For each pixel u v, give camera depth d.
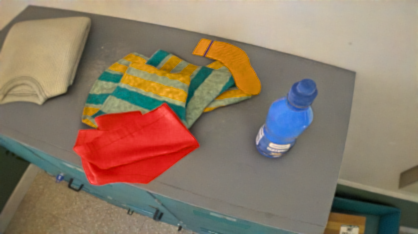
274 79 0.653
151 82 0.576
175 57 0.660
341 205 1.576
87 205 2.180
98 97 0.603
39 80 0.601
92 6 0.745
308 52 0.678
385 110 0.778
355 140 0.989
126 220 2.136
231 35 0.708
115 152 0.522
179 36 0.717
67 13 0.769
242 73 0.635
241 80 0.623
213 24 0.690
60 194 2.213
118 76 0.626
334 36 0.604
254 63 0.676
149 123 0.551
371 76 0.676
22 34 0.645
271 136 0.478
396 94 0.701
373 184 1.323
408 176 1.039
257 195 0.513
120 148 0.526
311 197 0.512
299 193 0.516
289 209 0.500
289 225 0.484
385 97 0.728
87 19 0.687
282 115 0.413
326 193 0.516
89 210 2.159
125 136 0.532
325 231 1.485
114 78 0.628
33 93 0.605
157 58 0.648
